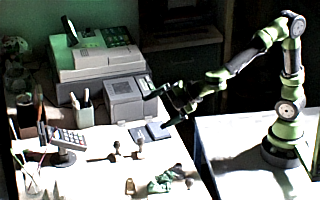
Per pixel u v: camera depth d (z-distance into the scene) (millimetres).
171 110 3605
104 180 2147
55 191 2015
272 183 2101
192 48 3085
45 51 2837
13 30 2739
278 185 2093
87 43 2669
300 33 1933
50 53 2696
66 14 2768
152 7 3289
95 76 2518
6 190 2743
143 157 2235
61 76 2474
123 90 2411
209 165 2213
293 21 1892
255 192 2064
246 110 3716
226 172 2150
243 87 3917
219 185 2094
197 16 3135
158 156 2256
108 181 2143
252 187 2085
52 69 2582
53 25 2779
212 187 3482
